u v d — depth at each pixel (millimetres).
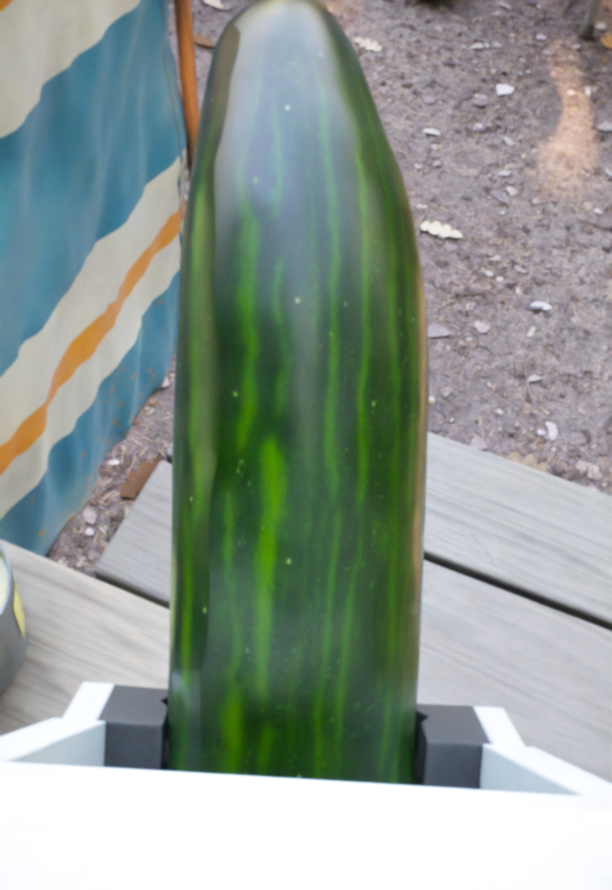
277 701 123
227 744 125
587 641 831
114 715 137
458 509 908
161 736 136
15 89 898
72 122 1022
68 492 1299
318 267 124
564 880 86
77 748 130
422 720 147
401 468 130
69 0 947
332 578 125
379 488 128
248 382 123
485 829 94
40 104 969
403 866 87
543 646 827
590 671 815
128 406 1392
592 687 806
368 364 126
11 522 1194
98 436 1330
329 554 124
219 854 86
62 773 100
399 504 130
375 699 129
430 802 99
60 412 1221
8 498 1161
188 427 130
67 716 135
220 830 90
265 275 123
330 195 127
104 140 1096
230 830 91
